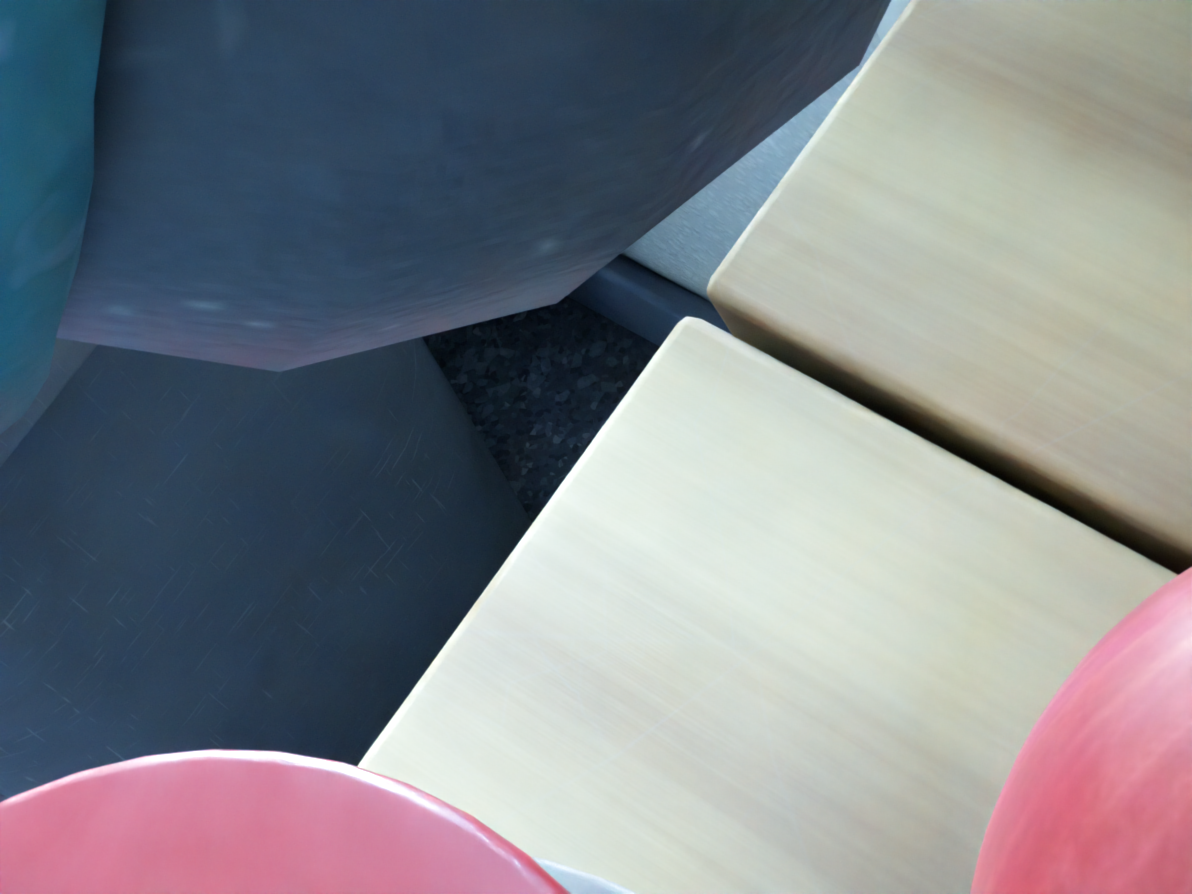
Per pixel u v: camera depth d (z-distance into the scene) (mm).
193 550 1021
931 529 315
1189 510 306
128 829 190
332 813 186
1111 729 229
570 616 324
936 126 334
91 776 192
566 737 318
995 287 324
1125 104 328
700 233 1144
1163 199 321
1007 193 328
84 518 965
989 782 301
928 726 306
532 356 1303
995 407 318
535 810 316
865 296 328
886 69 339
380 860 183
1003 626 308
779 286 332
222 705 1084
